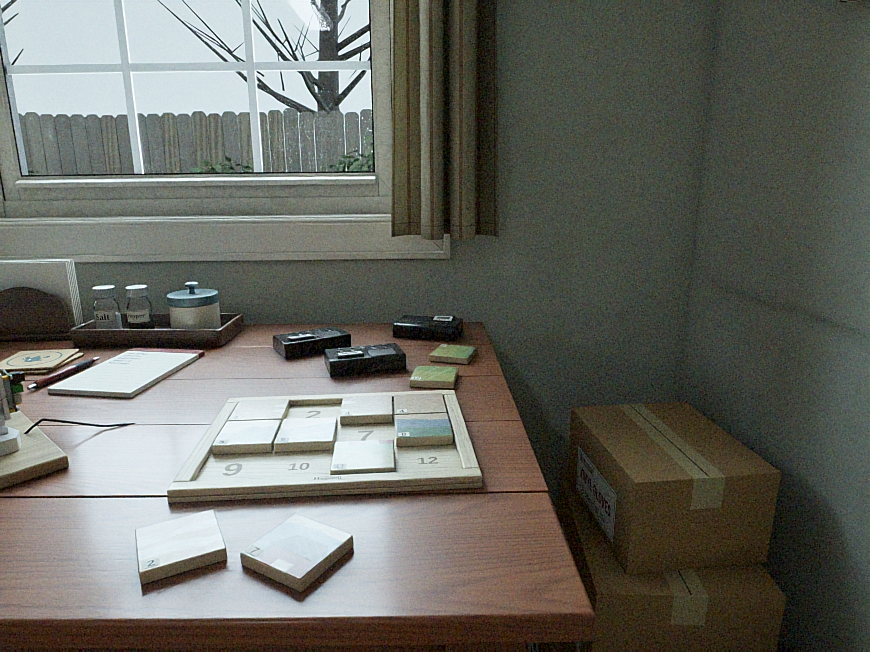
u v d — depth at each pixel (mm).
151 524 494
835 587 791
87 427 685
